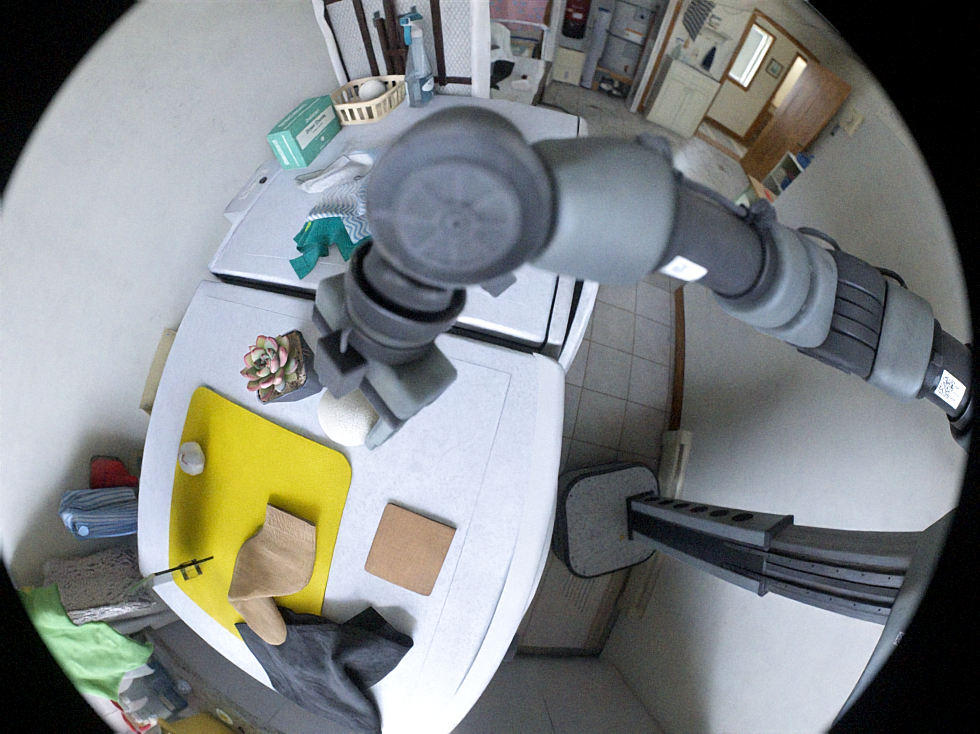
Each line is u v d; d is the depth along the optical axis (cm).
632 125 200.8
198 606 25.0
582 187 7.9
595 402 131.8
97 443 25.1
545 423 33.7
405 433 33.4
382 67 50.1
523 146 6.9
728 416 87.2
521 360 35.6
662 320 142.8
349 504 31.2
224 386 34.8
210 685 23.8
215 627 24.3
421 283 11.7
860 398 28.2
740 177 193.7
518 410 34.1
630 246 9.2
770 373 67.9
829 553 16.5
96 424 25.1
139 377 36.8
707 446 95.6
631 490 97.1
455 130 6.4
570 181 7.9
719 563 45.0
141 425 38.2
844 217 28.1
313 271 40.0
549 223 9.1
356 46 41.8
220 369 35.5
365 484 31.9
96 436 24.9
